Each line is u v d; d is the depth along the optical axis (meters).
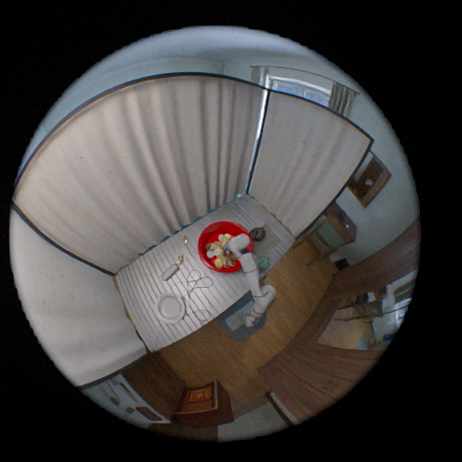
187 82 0.233
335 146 0.331
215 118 0.462
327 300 1.049
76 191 0.276
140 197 0.585
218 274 0.846
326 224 1.007
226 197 1.146
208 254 0.899
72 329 0.145
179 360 0.922
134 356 0.379
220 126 0.526
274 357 0.900
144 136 0.353
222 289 0.792
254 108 0.499
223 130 0.556
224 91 0.336
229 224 0.916
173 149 0.494
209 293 0.777
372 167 0.434
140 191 0.553
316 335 0.706
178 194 0.752
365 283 0.547
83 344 0.145
